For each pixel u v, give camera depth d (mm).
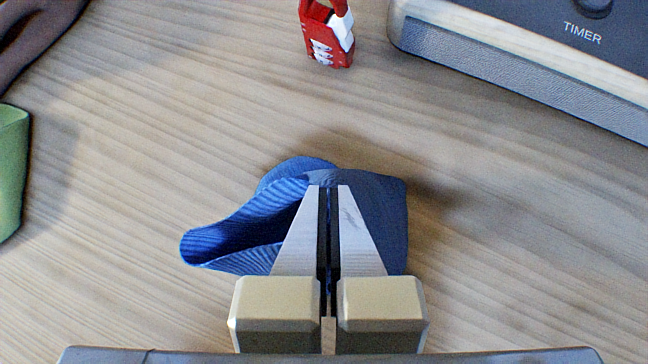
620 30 191
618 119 214
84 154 269
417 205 247
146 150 266
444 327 235
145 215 259
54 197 266
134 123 269
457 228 243
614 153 242
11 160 259
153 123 268
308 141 258
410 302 68
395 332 65
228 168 259
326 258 93
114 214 260
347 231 89
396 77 260
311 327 66
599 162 242
